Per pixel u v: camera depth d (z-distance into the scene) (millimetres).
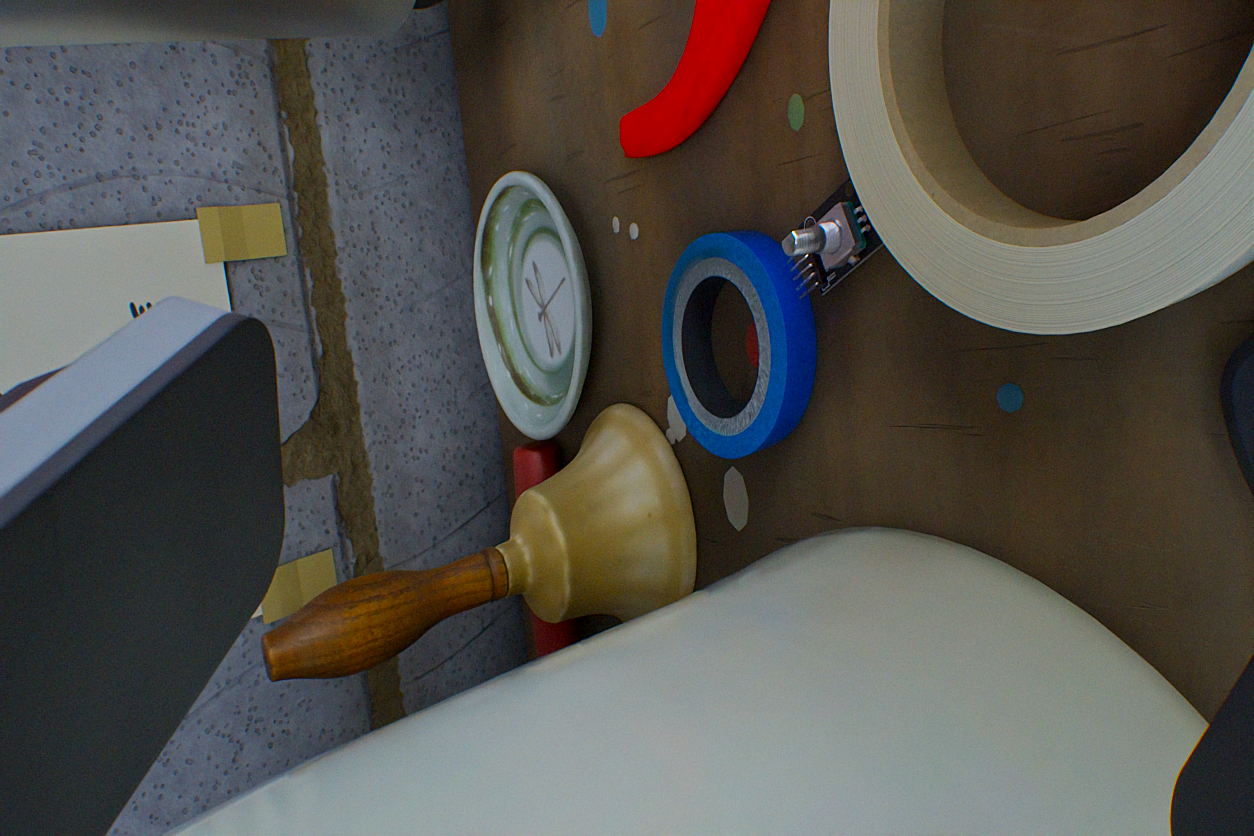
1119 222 149
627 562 306
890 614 179
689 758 135
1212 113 154
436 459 423
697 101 253
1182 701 169
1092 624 182
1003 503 203
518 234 364
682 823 122
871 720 147
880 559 205
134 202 332
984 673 163
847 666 160
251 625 367
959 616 179
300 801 133
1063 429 187
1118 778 148
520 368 380
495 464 445
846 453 242
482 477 441
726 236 249
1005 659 167
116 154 328
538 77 349
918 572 196
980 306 174
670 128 266
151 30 179
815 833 123
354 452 395
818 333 244
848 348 236
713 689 153
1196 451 165
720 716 145
